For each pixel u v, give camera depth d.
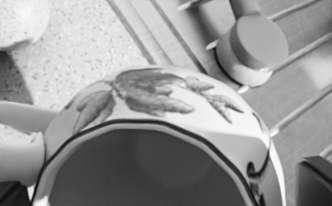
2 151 0.116
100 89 0.132
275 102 0.388
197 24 0.394
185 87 0.128
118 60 0.339
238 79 0.377
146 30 0.358
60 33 0.329
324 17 0.478
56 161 0.114
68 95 0.309
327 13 0.485
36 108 0.166
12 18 0.262
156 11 0.373
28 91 0.298
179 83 0.128
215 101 0.127
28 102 0.294
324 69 0.437
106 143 0.192
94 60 0.330
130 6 0.363
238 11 0.374
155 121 0.110
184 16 0.392
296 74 0.416
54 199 0.158
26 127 0.166
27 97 0.295
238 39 0.357
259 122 0.135
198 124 0.119
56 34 0.327
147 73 0.133
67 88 0.311
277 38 0.374
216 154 0.108
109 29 0.349
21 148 0.121
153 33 0.361
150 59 0.348
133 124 0.111
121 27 0.354
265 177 0.124
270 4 0.449
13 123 0.162
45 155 0.131
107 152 0.193
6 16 0.260
